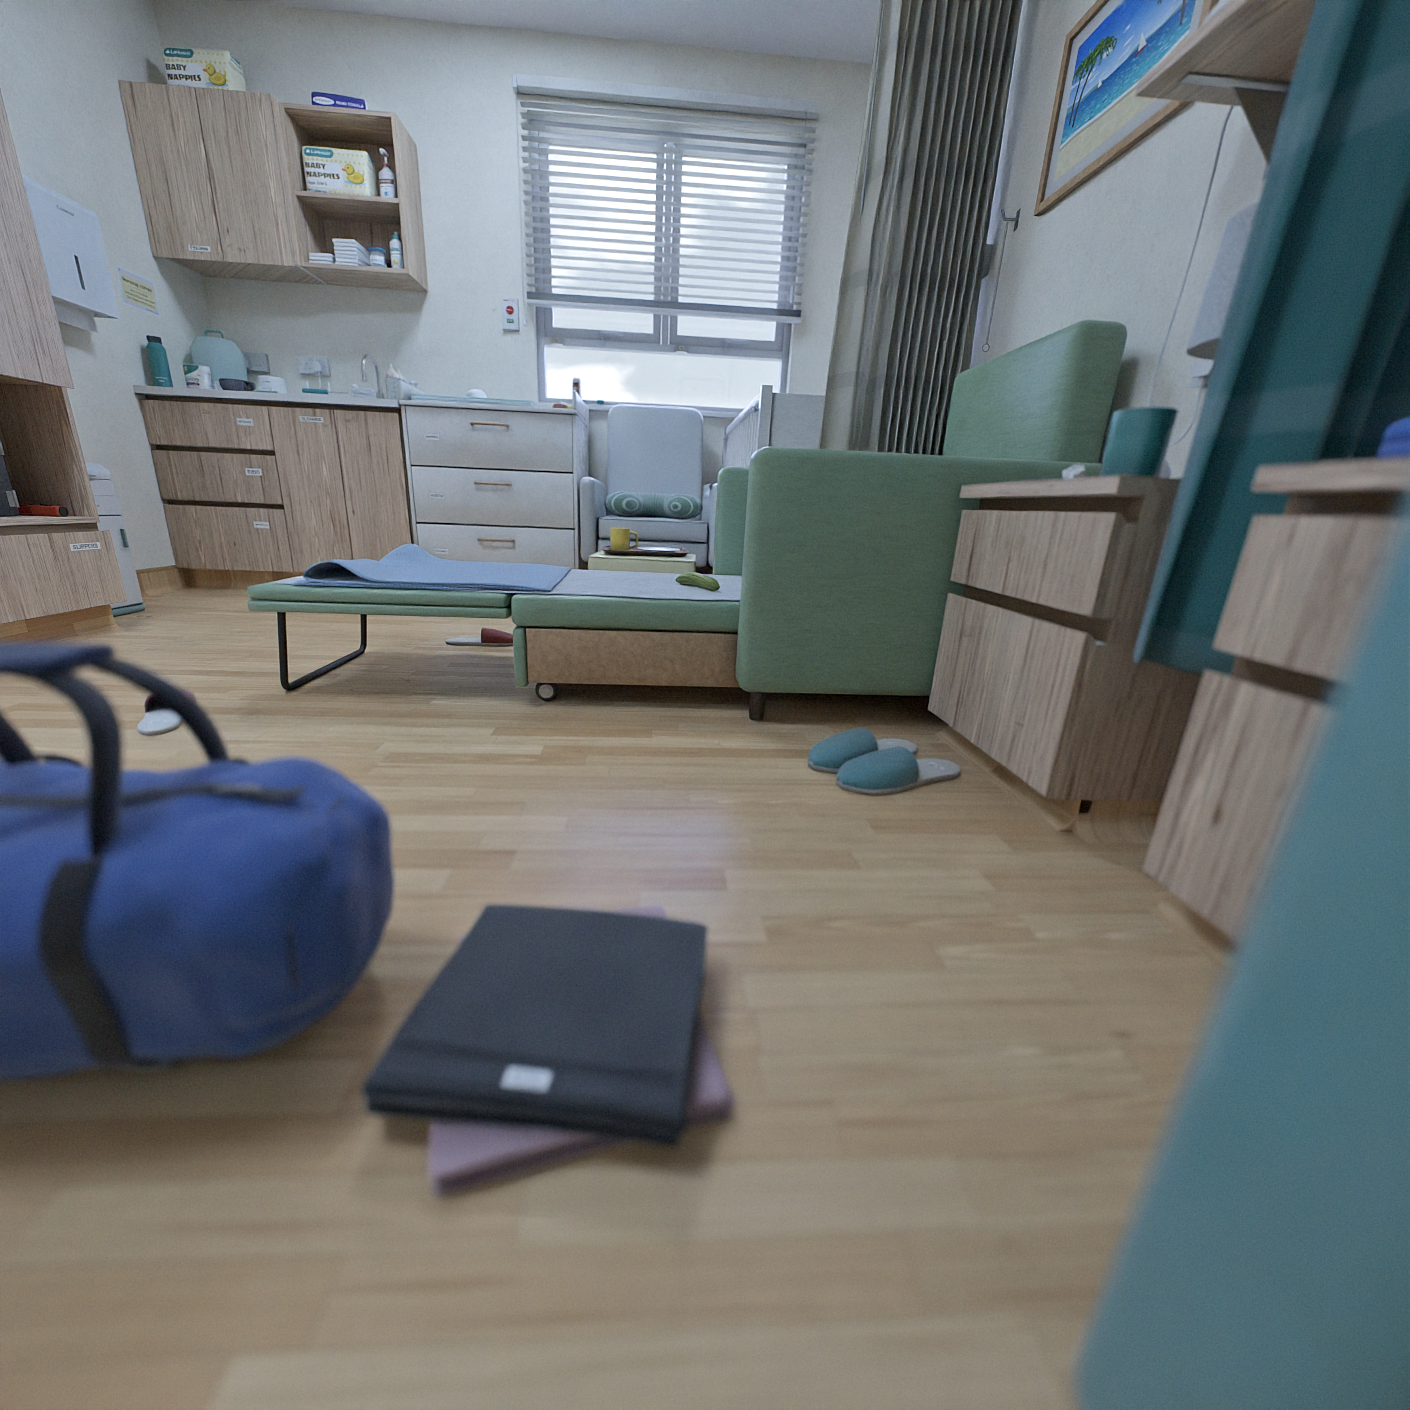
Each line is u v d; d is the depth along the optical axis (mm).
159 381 2702
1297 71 663
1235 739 664
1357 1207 169
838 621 1348
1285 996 189
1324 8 635
